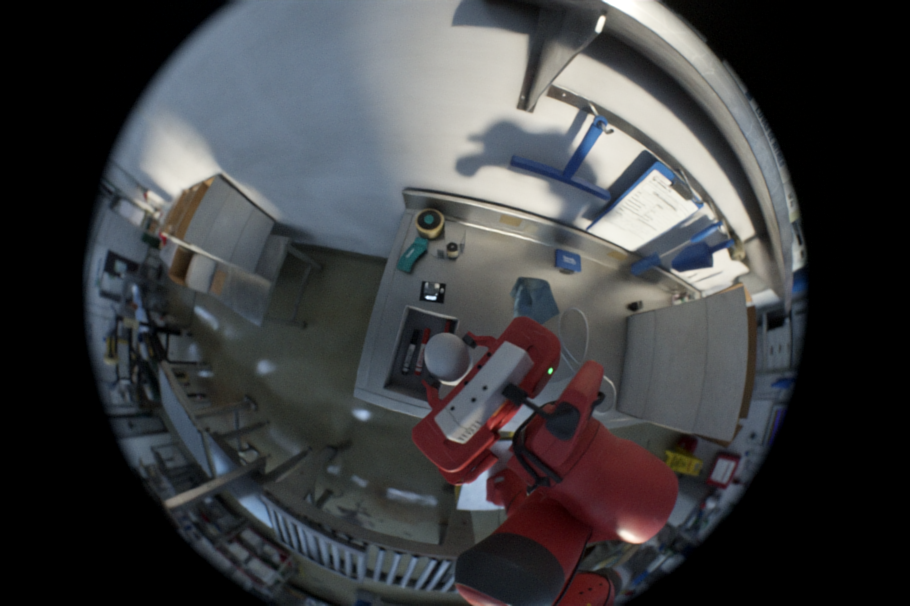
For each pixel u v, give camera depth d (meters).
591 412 0.110
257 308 0.892
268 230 0.996
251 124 0.294
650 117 0.150
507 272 0.630
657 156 0.209
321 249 1.484
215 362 1.226
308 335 1.346
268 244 0.993
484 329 0.588
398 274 0.628
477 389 0.143
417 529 0.919
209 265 0.895
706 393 0.167
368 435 1.174
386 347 0.574
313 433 1.149
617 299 0.608
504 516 0.956
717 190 0.141
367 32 0.135
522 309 0.599
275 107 0.266
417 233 0.660
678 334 0.331
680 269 0.372
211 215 0.528
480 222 0.669
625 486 0.058
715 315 0.200
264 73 0.150
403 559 0.750
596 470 0.082
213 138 0.275
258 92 0.196
